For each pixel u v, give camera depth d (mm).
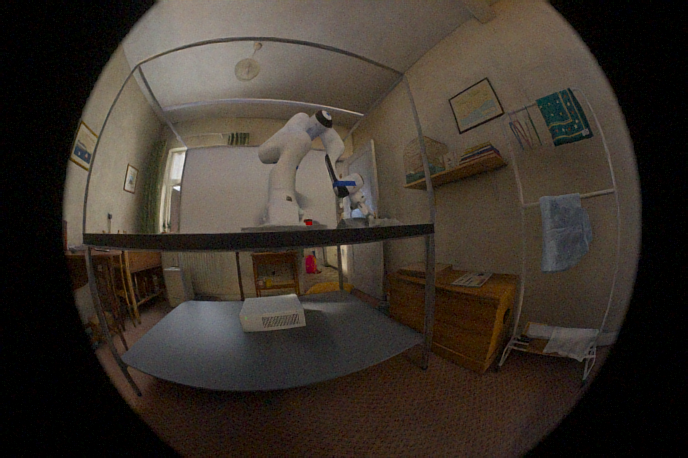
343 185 932
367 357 699
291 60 1375
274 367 589
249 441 212
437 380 627
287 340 849
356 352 748
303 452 233
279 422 383
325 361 675
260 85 1643
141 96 673
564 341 228
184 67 833
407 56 1391
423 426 345
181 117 1583
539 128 580
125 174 819
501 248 933
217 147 1452
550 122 394
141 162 1137
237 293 1964
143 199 1241
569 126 296
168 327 599
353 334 936
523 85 573
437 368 727
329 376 565
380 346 785
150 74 540
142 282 932
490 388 411
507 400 273
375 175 2127
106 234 163
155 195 1372
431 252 799
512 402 241
